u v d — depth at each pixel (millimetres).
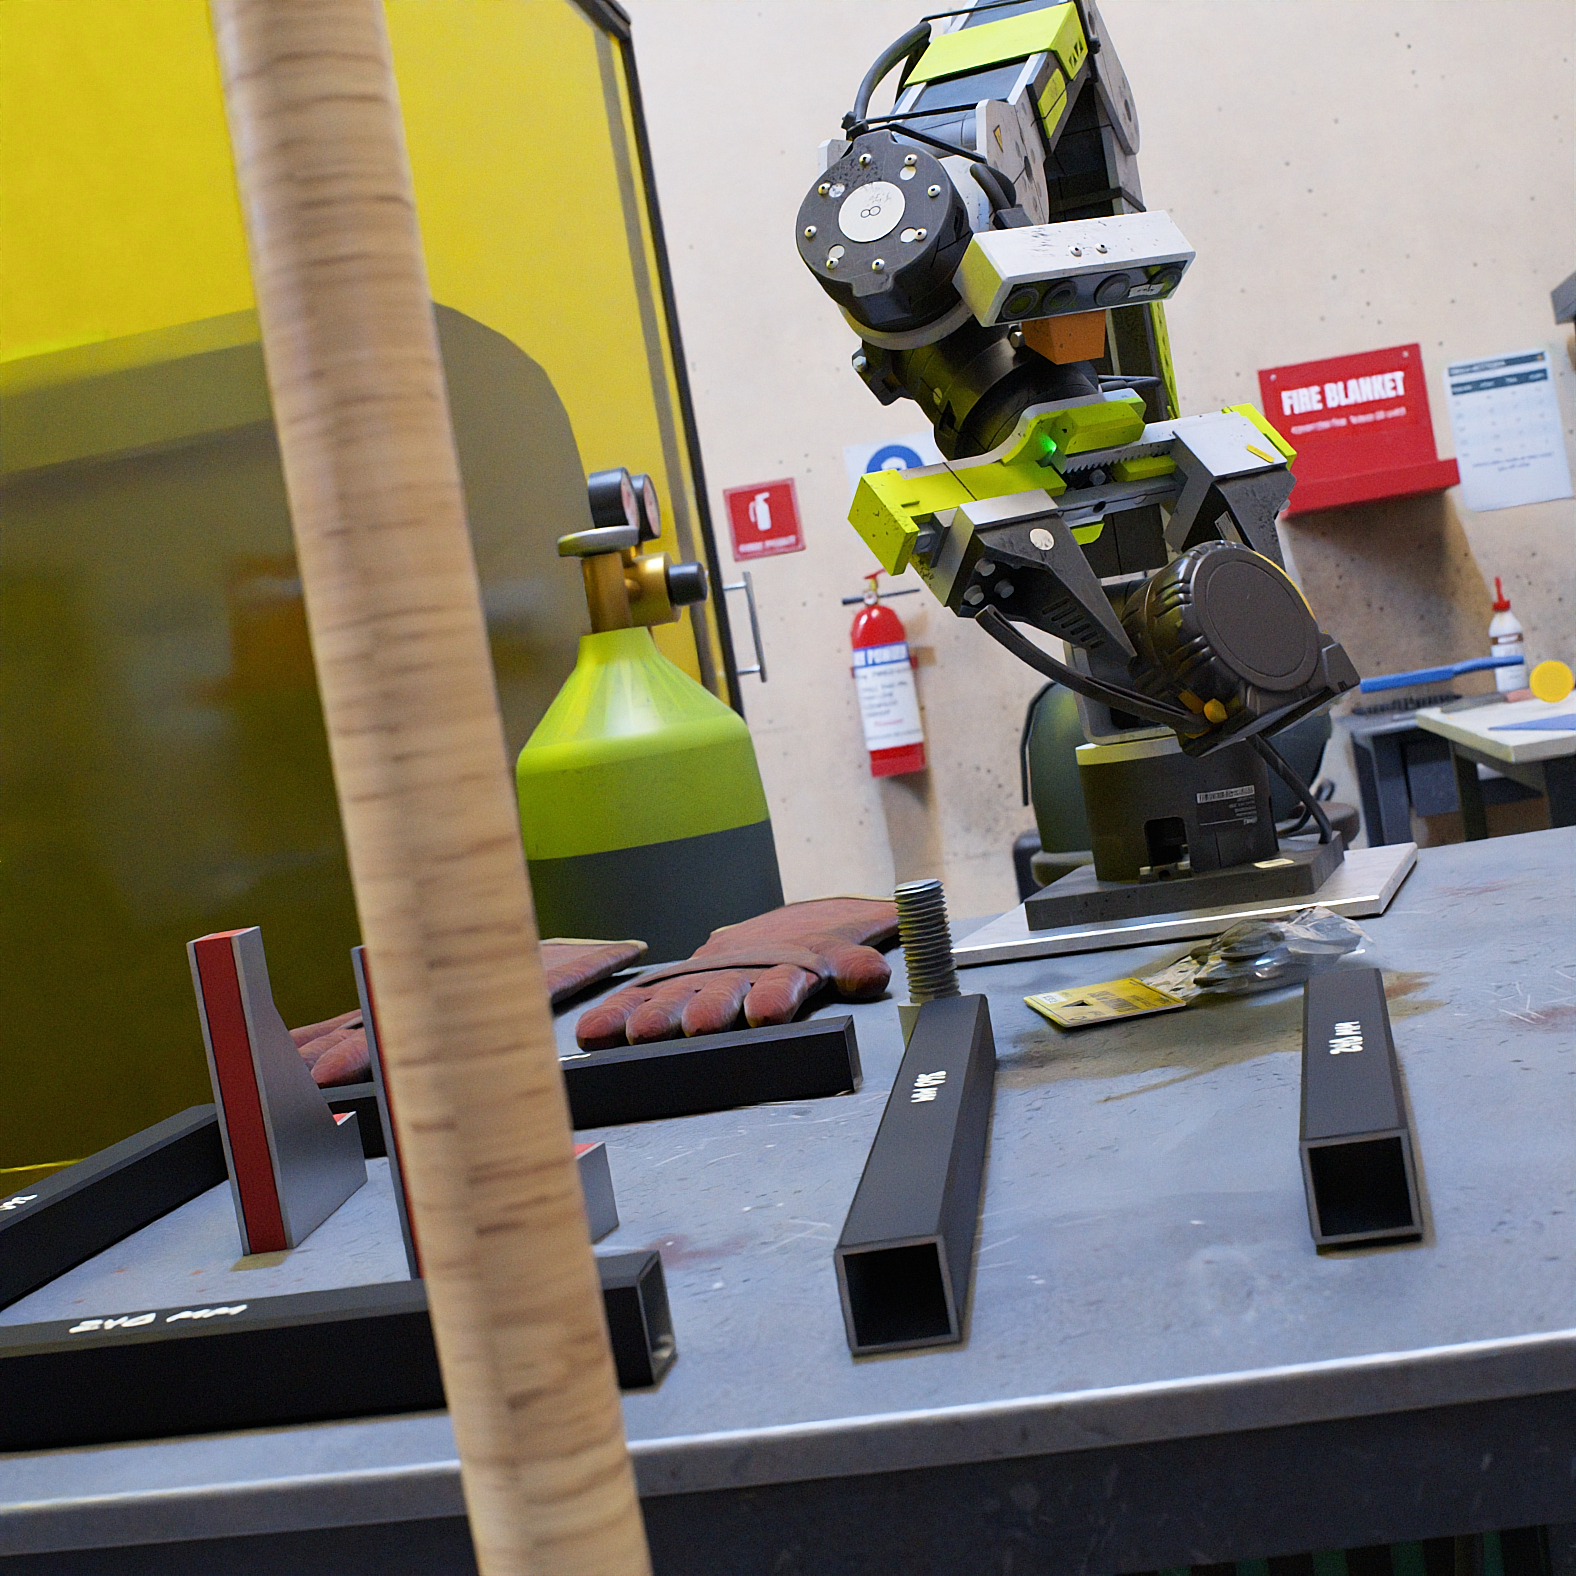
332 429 331
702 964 1104
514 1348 336
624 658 1665
